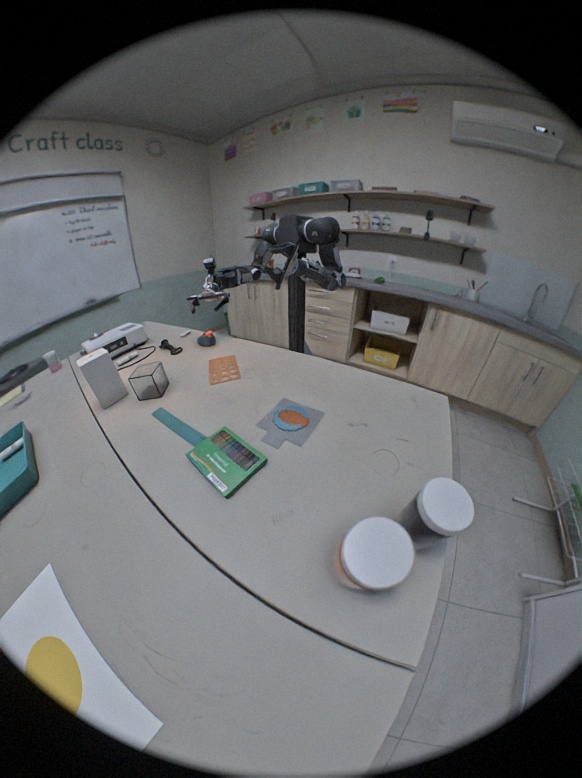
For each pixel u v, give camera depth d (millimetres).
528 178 538
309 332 1856
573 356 725
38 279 867
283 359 656
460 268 1298
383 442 380
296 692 89
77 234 991
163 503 270
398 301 1758
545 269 844
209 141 1426
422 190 1075
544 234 711
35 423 377
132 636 110
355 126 917
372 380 560
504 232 914
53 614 86
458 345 1246
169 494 284
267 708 72
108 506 246
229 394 506
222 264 2564
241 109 969
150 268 1816
